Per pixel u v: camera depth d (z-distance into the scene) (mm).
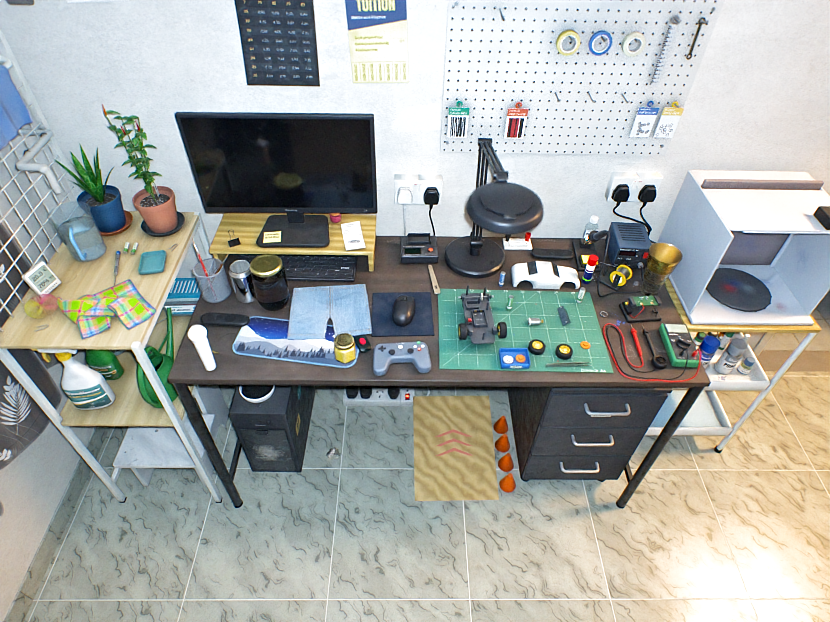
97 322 1347
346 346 1361
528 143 1557
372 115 1382
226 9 1320
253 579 1730
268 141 1422
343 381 1372
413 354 1399
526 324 1513
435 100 1487
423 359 1388
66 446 1841
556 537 1845
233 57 1401
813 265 1585
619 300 1592
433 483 1957
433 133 1556
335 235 1639
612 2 1296
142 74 1430
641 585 1743
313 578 1736
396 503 1916
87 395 1521
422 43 1380
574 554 1807
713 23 1331
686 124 1543
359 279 1631
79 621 1637
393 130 1549
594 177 1664
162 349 1735
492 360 1420
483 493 1943
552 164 1631
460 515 1891
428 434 2053
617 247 1643
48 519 1751
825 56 1411
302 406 1966
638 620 1672
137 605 1671
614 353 1450
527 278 1602
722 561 1801
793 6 1325
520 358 1413
